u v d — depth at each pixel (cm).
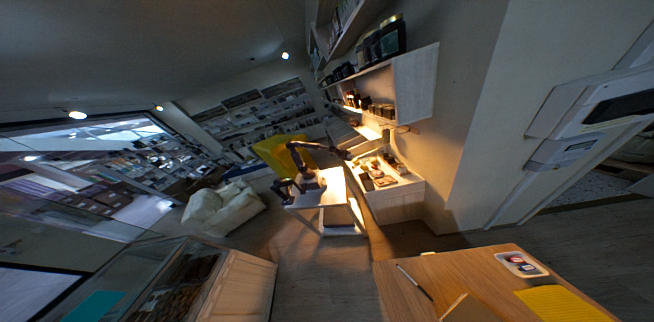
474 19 36.6
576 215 111.7
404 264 60.5
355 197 178.2
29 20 96.0
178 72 244.2
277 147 183.8
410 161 106.3
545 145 57.0
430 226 128.1
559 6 31.1
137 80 223.6
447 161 69.7
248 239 192.2
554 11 31.6
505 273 49.8
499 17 32.5
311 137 467.5
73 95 203.7
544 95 44.6
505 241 111.0
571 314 39.3
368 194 105.0
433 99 59.9
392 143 122.2
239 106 418.4
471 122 49.7
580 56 37.9
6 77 134.7
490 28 34.7
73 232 222.6
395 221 139.3
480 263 53.8
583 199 119.3
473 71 42.1
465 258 56.4
